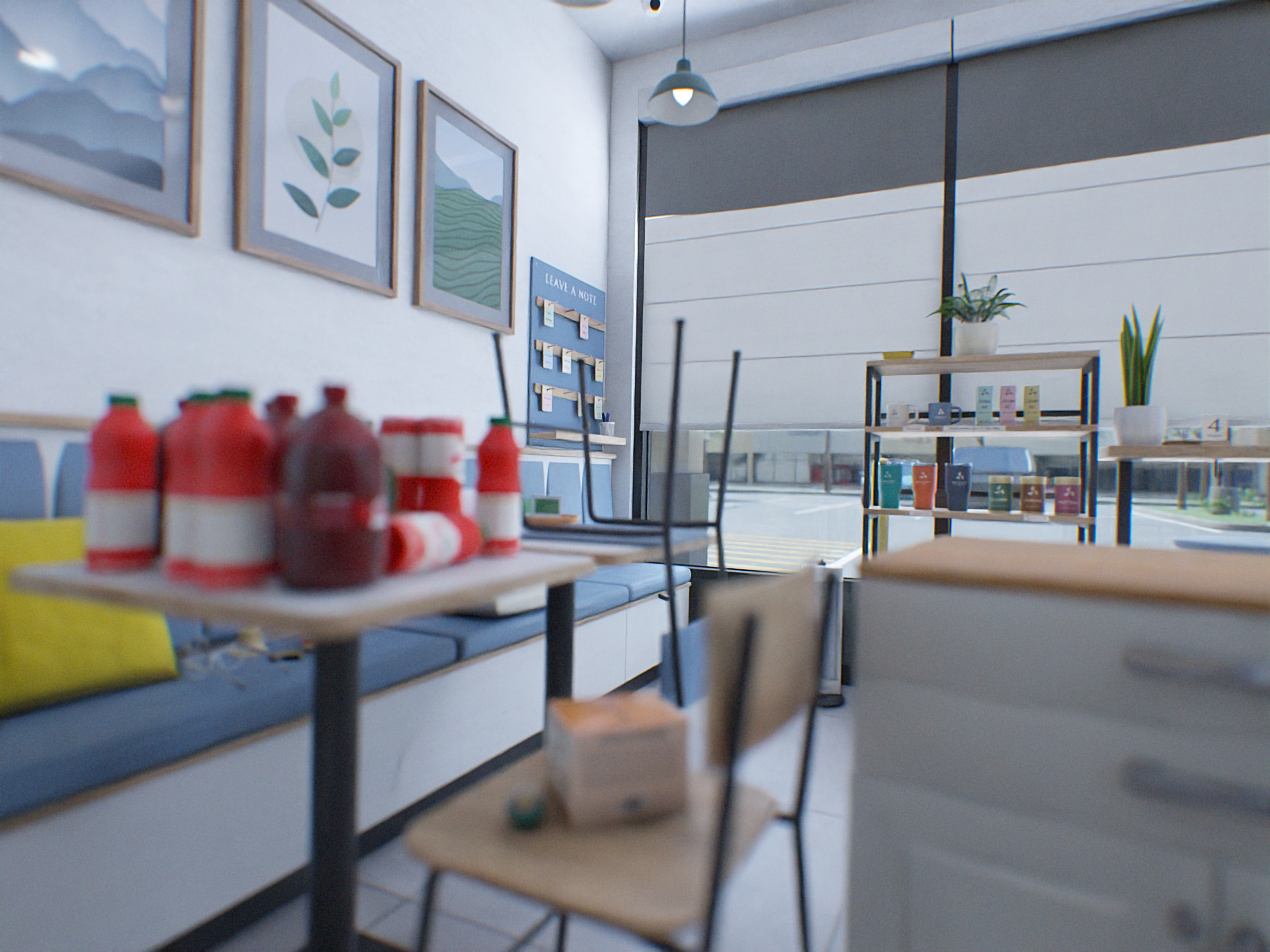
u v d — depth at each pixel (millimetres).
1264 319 2504
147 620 1405
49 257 1461
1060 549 1206
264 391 1904
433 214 2448
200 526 850
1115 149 2699
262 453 876
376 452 880
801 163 3208
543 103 3064
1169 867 773
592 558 1275
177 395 1699
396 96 2265
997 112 2873
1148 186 2653
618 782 912
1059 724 831
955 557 1040
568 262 3274
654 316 3509
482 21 2686
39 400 1451
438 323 2504
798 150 3216
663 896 757
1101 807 808
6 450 1350
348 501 846
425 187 2390
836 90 3146
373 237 2214
